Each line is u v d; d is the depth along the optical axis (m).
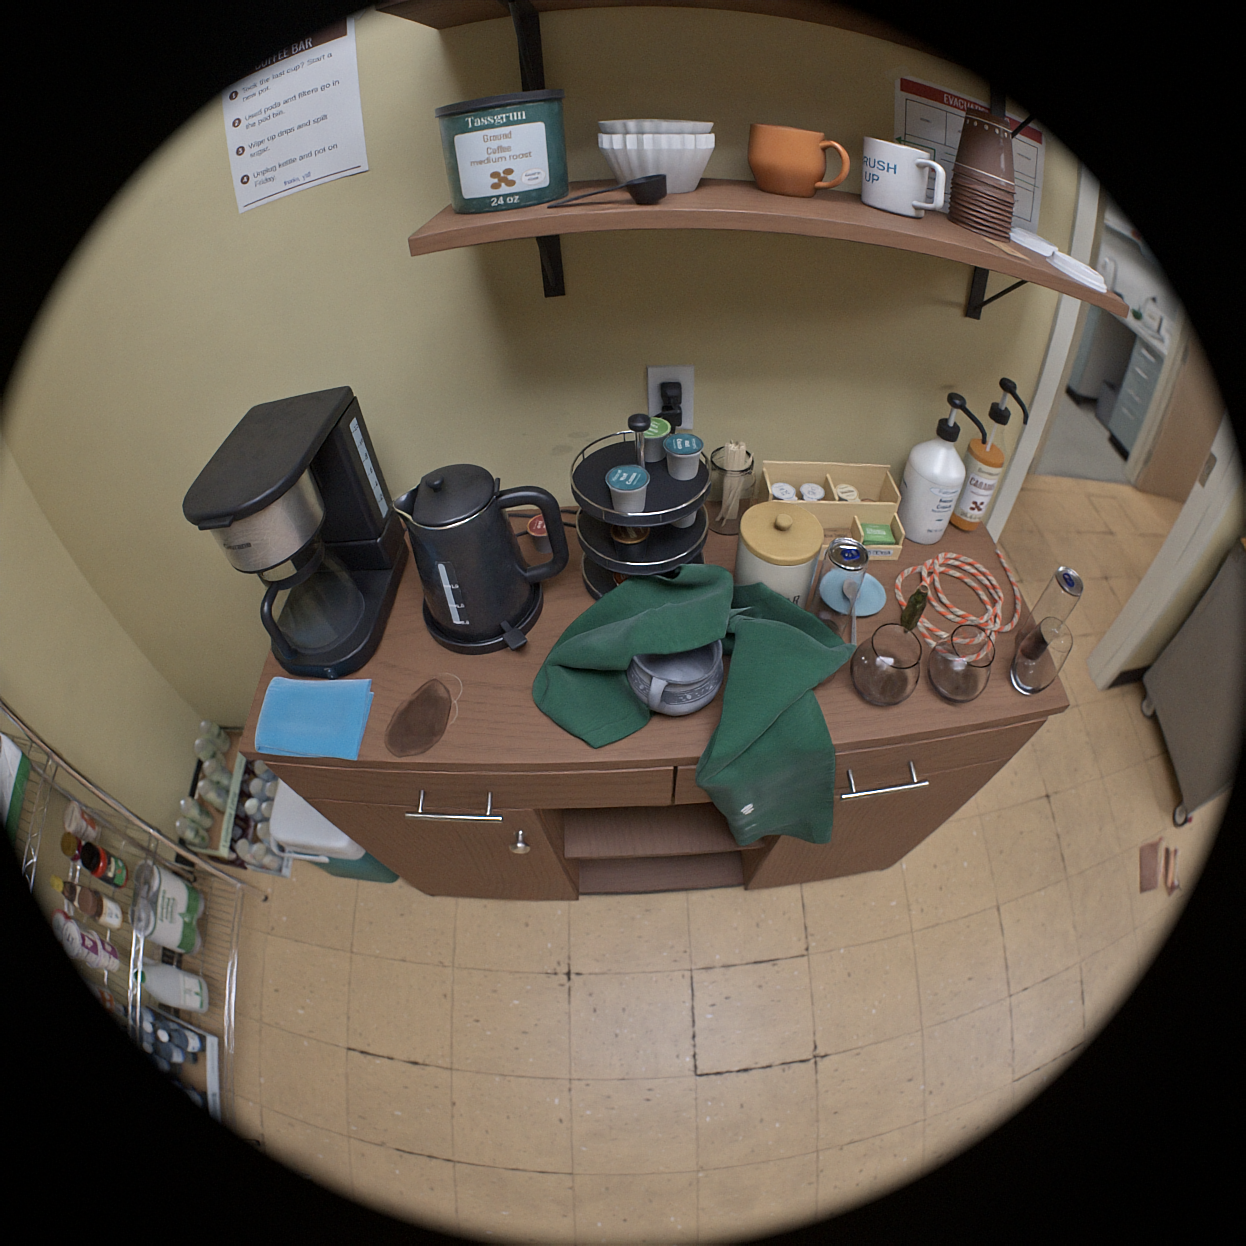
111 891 0.994
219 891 1.379
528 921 1.380
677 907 1.389
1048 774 1.480
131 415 0.773
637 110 0.517
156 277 0.586
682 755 0.710
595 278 0.710
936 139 0.490
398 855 1.056
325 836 1.198
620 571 0.767
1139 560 2.055
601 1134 0.975
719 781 0.708
